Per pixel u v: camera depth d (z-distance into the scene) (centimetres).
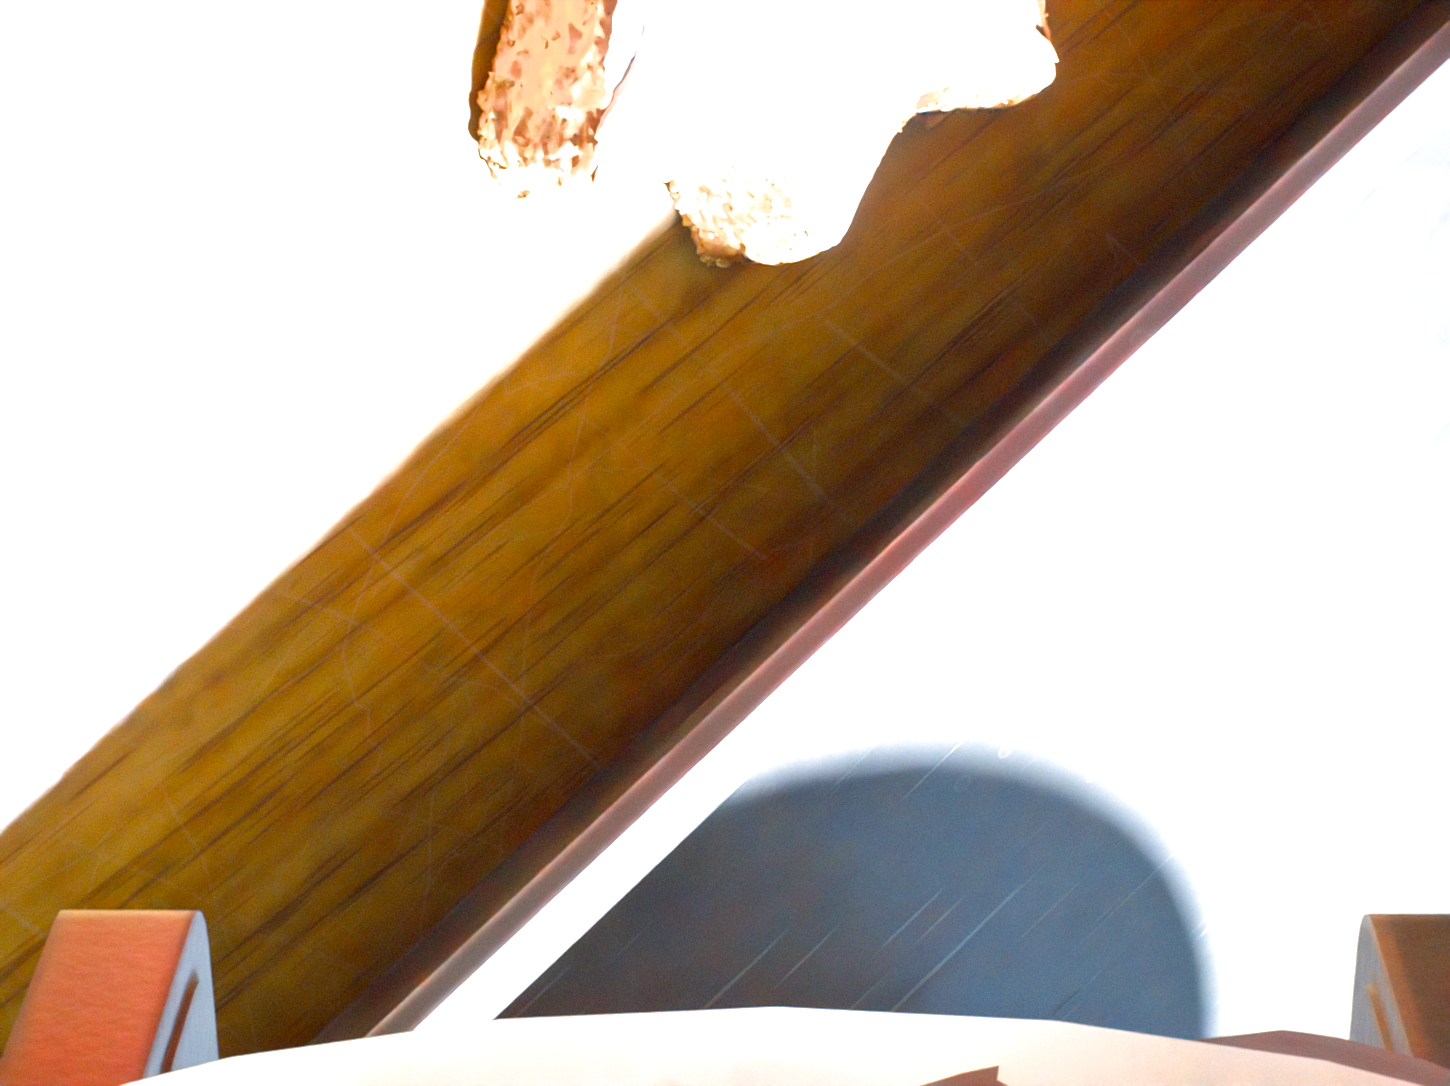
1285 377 30.0
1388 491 31.8
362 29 22.5
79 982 9.3
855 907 30.1
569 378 25.2
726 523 27.1
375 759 26.0
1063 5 26.4
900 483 28.1
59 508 23.0
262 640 24.7
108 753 24.4
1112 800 31.6
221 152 22.3
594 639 26.8
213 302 22.9
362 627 25.2
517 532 25.7
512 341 24.7
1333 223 26.3
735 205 24.6
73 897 24.8
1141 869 32.5
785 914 29.5
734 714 25.0
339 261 23.4
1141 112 27.6
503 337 24.6
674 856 28.2
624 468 26.1
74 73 21.3
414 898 27.1
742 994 29.7
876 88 24.2
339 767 25.8
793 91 23.7
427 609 25.6
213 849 25.5
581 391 25.4
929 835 30.2
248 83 22.2
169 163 22.1
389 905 26.9
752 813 28.5
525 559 25.9
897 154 26.1
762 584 27.7
